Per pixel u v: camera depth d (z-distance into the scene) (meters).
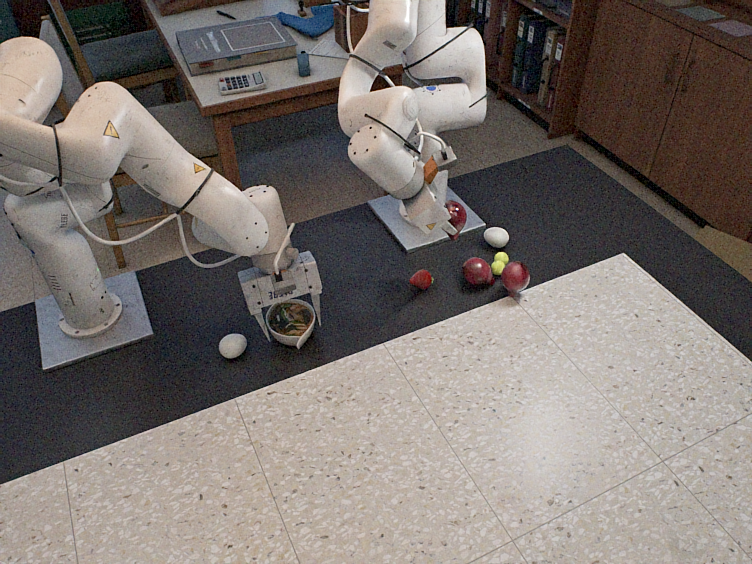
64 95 2.139
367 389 1.132
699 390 1.118
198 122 2.538
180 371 1.169
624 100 2.883
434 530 0.938
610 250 1.406
